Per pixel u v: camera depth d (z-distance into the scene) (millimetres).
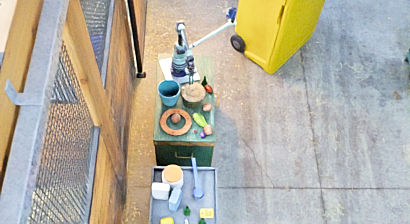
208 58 3632
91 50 2134
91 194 2240
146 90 4065
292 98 4228
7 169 1081
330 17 4813
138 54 3857
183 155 3485
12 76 1160
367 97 4348
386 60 4613
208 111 3386
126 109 3604
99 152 2469
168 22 4491
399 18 4940
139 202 3547
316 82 4358
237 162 3828
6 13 1164
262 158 3877
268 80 4296
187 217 2705
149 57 4250
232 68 4311
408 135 4190
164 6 4588
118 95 3156
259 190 3727
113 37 2903
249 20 4001
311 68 4435
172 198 2578
